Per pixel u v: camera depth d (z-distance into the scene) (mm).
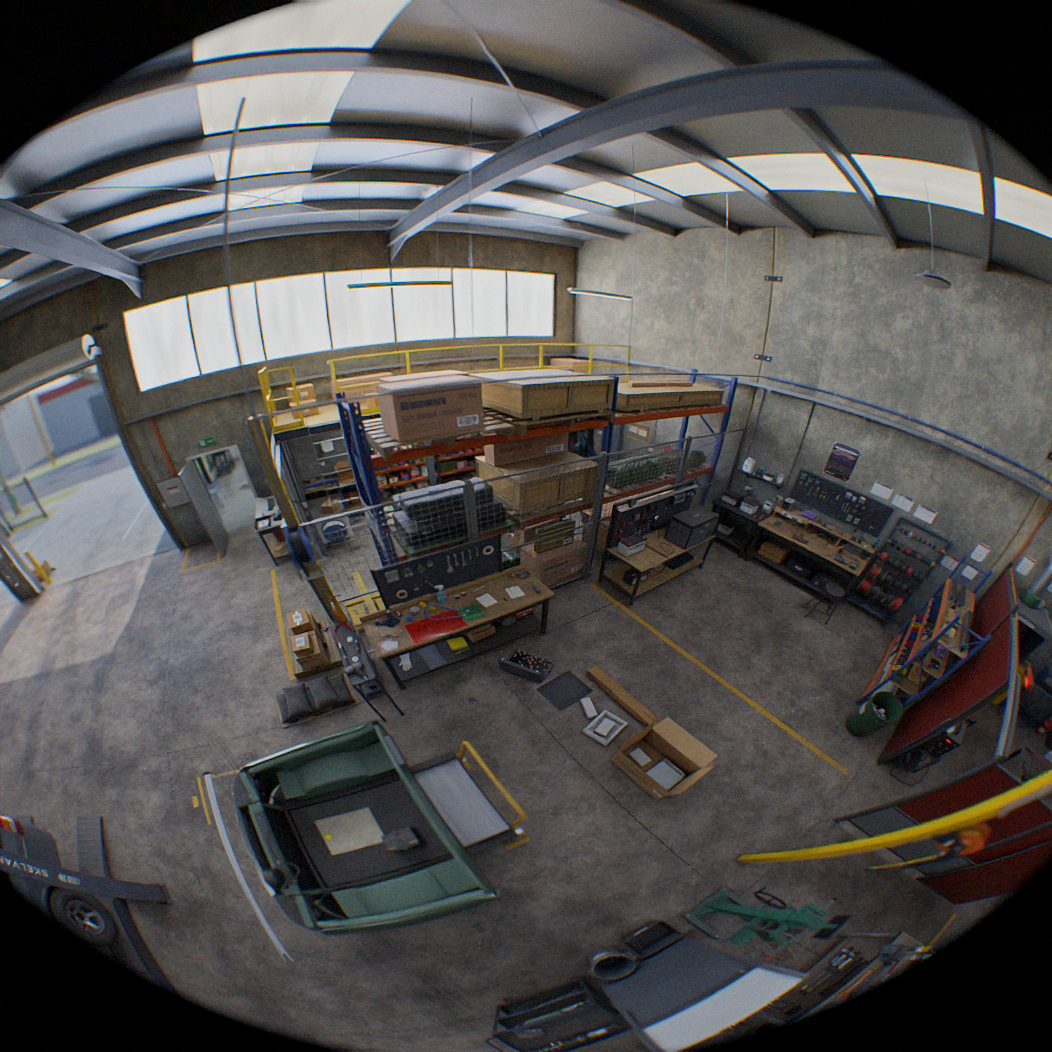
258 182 1847
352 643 3142
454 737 3156
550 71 707
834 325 3501
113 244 1798
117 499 8278
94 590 4546
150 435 4627
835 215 2136
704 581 5274
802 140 926
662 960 733
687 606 4810
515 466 4326
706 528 4865
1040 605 1722
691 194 2864
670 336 5906
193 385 4661
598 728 3150
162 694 3063
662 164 2122
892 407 3349
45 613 3700
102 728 2306
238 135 892
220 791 2166
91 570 5065
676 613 4700
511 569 4226
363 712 3353
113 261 2043
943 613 2450
